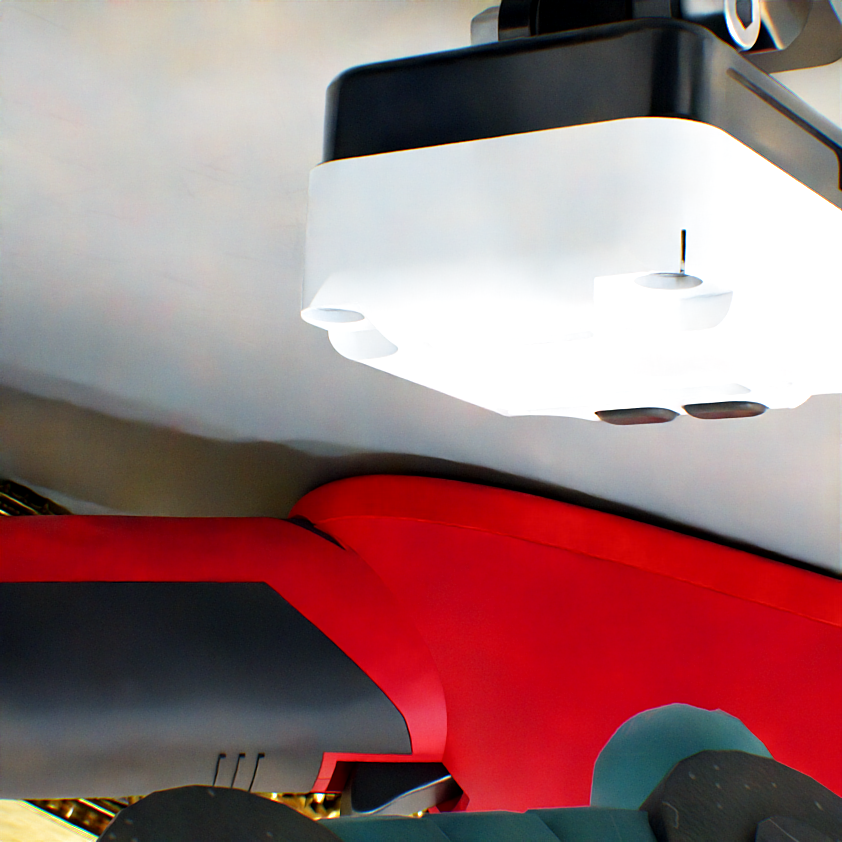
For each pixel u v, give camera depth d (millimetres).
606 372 237
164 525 369
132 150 322
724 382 240
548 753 351
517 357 232
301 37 292
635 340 217
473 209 214
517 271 211
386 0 282
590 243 207
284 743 359
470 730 358
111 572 359
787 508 356
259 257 336
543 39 215
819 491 349
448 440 365
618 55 210
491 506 364
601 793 200
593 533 362
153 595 358
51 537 362
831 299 229
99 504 416
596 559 361
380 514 366
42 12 301
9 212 343
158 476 401
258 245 333
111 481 407
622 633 356
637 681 353
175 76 305
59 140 324
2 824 411
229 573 363
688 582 361
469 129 217
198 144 317
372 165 221
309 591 363
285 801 428
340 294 221
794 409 333
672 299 213
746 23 235
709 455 349
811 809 125
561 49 213
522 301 211
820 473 345
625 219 205
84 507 418
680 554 363
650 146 206
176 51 301
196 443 387
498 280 212
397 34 287
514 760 353
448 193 216
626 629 357
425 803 373
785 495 353
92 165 327
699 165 207
